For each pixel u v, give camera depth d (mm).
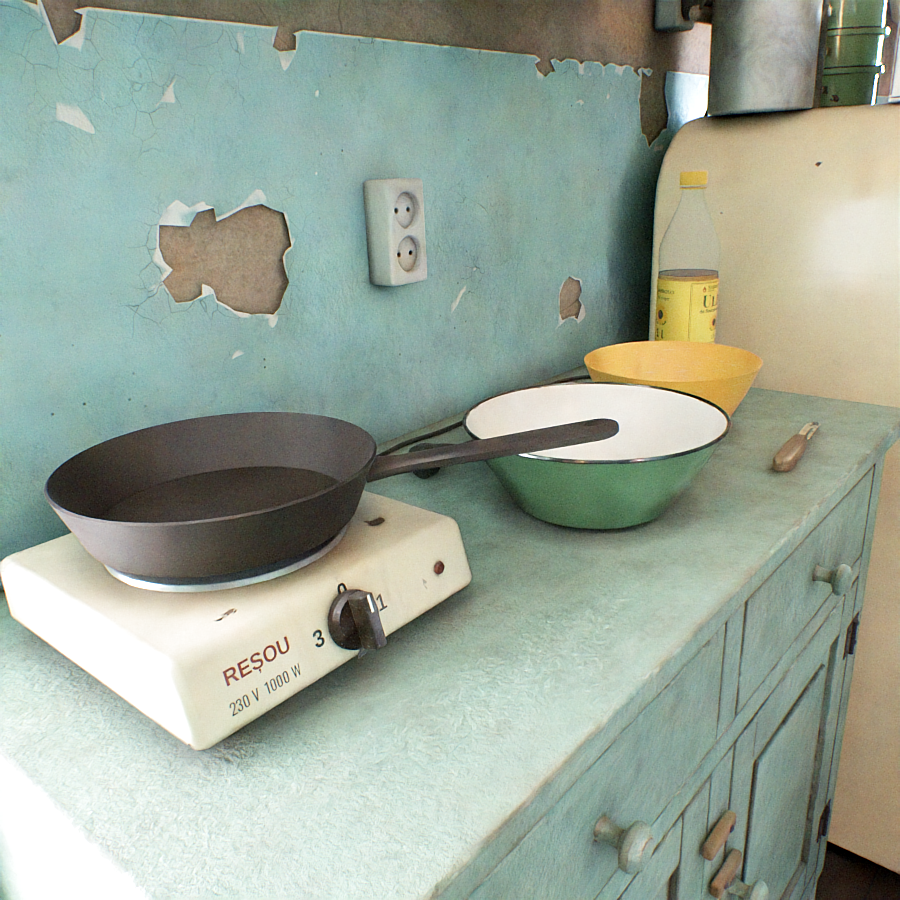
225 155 737
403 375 975
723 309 1192
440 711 487
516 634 562
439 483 833
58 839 512
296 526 494
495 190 1039
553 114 1103
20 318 628
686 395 800
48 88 613
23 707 508
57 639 525
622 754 553
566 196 1164
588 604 596
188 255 732
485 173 1017
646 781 598
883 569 1150
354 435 616
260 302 801
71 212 643
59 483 545
